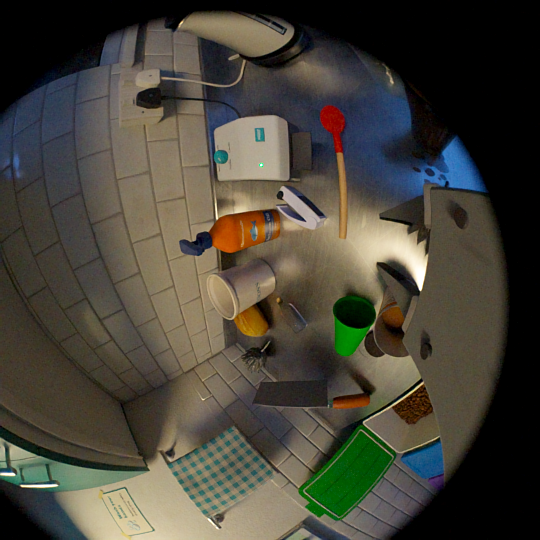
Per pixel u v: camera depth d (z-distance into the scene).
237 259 0.530
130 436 0.425
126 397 0.557
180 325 0.553
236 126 0.176
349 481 0.206
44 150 0.095
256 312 0.504
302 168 0.198
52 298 0.260
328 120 0.119
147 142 0.227
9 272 0.155
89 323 0.351
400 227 0.133
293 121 0.168
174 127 0.231
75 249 0.258
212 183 0.365
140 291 0.408
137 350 0.490
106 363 0.434
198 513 0.240
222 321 0.675
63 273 0.259
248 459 0.362
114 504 0.205
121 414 0.483
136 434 0.472
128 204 0.286
